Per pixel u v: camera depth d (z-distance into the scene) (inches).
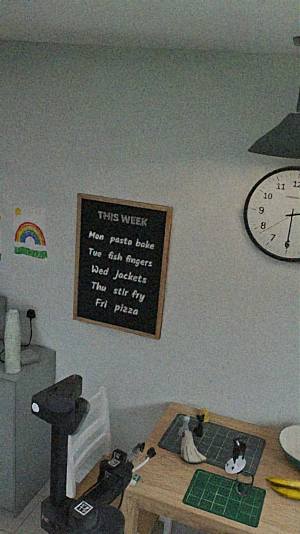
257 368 98.63
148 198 97.14
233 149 89.16
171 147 92.94
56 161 101.90
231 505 79.60
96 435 117.07
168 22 59.03
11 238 110.71
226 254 94.70
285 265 91.40
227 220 92.91
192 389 104.94
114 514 62.51
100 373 112.00
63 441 58.16
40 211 106.27
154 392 108.39
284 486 84.08
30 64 98.28
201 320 100.07
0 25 75.84
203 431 96.97
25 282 112.54
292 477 86.96
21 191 106.63
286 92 83.74
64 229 105.45
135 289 102.61
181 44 80.43
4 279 114.35
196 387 104.49
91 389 114.04
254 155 88.19
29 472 112.55
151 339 105.18
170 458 89.04
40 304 112.71
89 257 104.36
